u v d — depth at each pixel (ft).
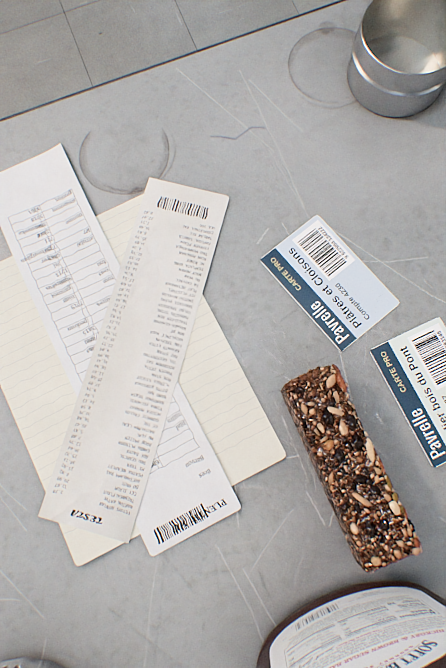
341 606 0.954
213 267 1.252
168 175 1.306
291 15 4.941
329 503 1.133
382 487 1.029
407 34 1.354
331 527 1.123
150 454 1.154
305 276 1.239
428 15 1.278
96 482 1.146
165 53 4.886
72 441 1.166
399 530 1.008
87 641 1.087
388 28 1.340
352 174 1.295
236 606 1.094
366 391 1.182
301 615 1.006
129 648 1.082
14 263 1.260
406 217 1.268
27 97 4.821
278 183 1.295
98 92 1.361
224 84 1.357
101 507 1.135
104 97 1.357
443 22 1.263
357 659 0.727
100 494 1.140
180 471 1.146
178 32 4.931
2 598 1.108
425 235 1.257
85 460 1.157
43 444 1.168
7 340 1.220
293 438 1.164
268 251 1.258
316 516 1.128
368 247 1.254
